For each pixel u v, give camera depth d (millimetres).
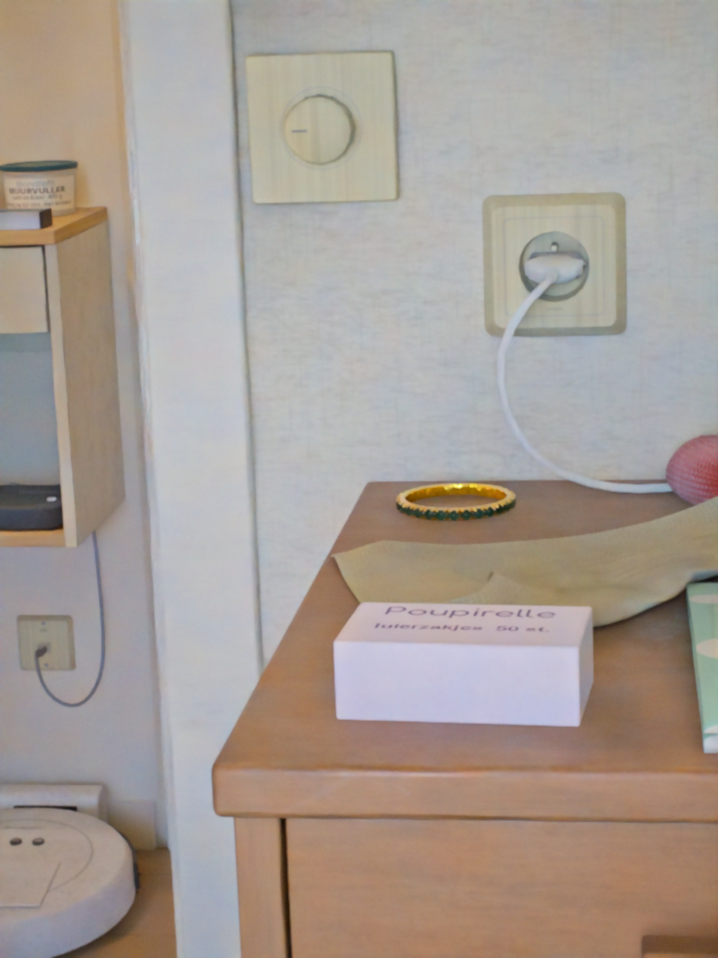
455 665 842
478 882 821
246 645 1297
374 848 823
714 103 1204
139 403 2950
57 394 2690
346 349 1261
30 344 2934
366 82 1217
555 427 1256
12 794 3043
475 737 831
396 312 1253
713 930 813
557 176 1224
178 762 1319
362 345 1260
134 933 2814
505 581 914
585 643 856
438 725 846
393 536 1134
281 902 833
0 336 2937
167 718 1327
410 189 1236
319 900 831
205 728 1312
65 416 2695
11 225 2647
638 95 1208
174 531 1287
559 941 822
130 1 1220
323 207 1245
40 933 2717
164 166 1239
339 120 1208
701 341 1234
